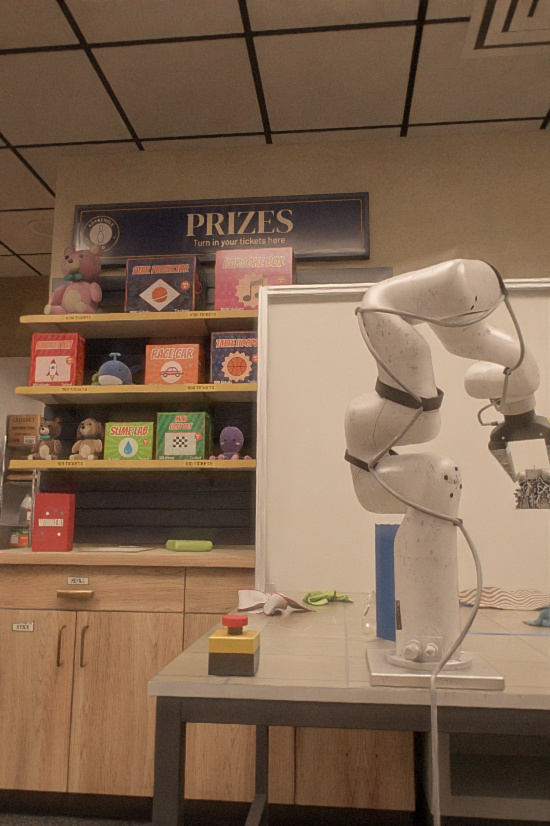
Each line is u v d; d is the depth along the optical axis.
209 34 2.352
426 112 2.791
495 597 1.776
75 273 2.793
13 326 4.671
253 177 3.026
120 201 3.079
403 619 0.967
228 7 2.227
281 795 2.156
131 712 2.248
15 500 6.541
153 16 2.270
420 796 2.449
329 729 2.172
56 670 2.297
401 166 2.958
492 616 1.569
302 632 1.326
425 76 2.565
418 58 2.474
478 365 1.309
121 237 2.995
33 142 3.038
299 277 2.906
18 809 2.305
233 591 2.275
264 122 2.880
